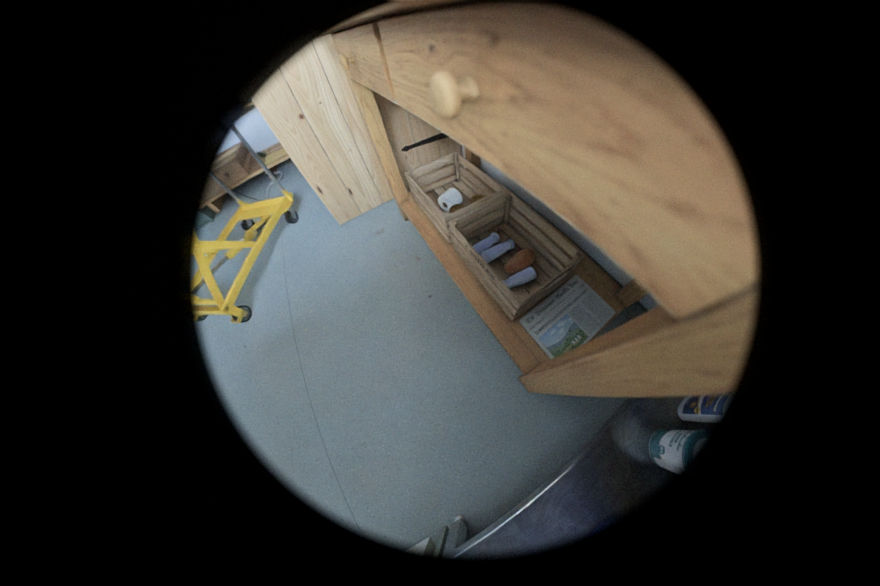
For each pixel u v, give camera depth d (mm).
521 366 576
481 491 499
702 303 86
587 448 403
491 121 150
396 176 841
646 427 409
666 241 90
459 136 200
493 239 763
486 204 709
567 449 547
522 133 132
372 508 468
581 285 699
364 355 713
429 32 140
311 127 665
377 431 586
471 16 102
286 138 635
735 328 77
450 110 141
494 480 514
